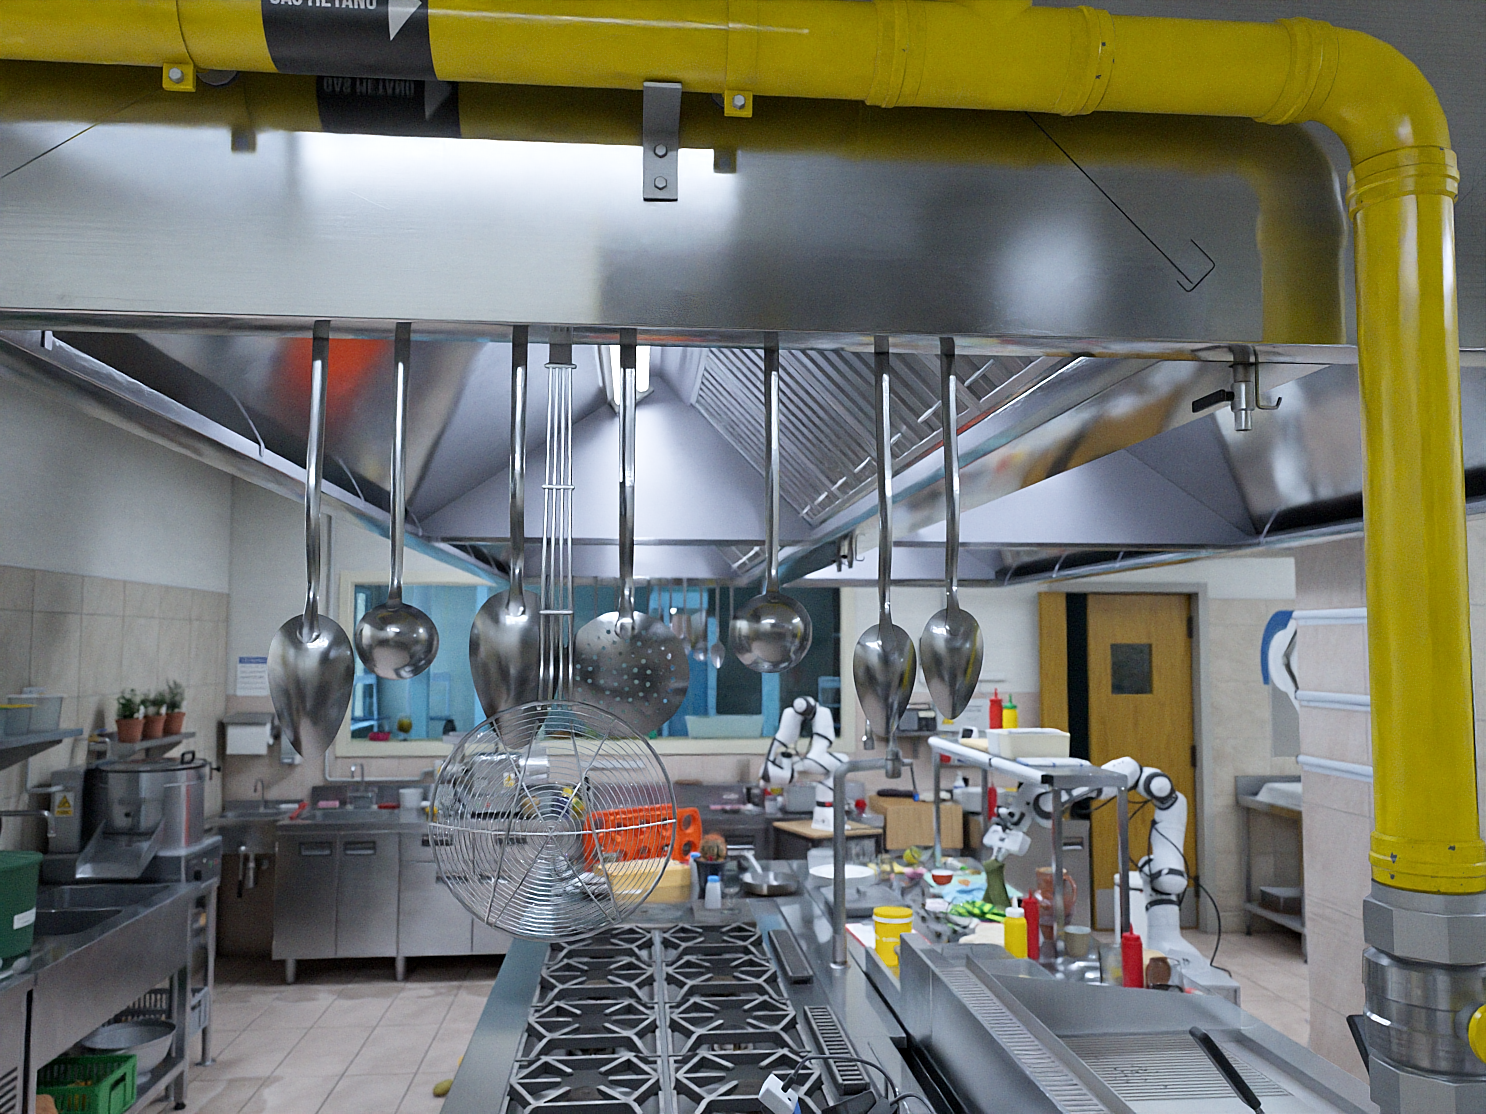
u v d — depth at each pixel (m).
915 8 0.873
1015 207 0.982
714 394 2.772
